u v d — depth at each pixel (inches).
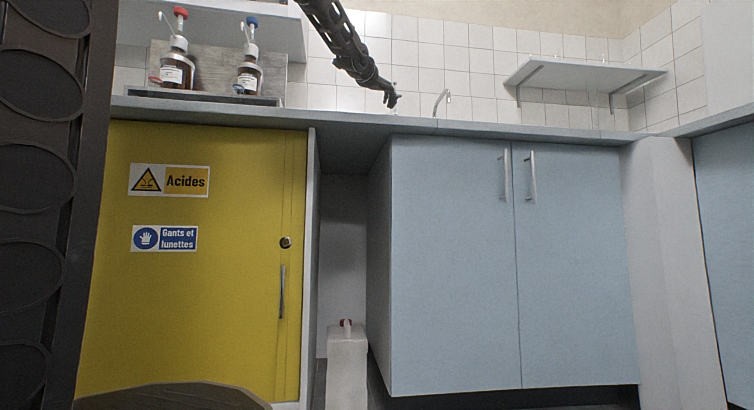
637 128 70.22
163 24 51.59
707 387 34.93
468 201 37.27
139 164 32.73
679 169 37.64
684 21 62.44
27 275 10.55
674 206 36.96
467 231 36.84
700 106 59.12
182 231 32.66
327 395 36.73
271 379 32.46
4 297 10.10
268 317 33.07
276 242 34.03
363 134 37.54
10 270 10.21
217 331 32.16
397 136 36.78
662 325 35.87
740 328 33.88
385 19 65.84
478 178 37.80
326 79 62.38
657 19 67.31
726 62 36.80
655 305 36.58
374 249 48.19
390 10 66.25
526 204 38.42
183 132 33.77
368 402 40.14
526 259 37.62
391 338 34.14
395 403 36.77
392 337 34.15
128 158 32.66
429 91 65.33
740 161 34.03
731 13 36.66
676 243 36.44
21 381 10.44
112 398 22.33
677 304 35.56
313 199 36.29
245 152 34.56
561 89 70.48
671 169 37.47
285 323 33.27
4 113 10.21
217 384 24.16
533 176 37.10
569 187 39.61
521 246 37.70
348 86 62.69
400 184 36.19
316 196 43.30
